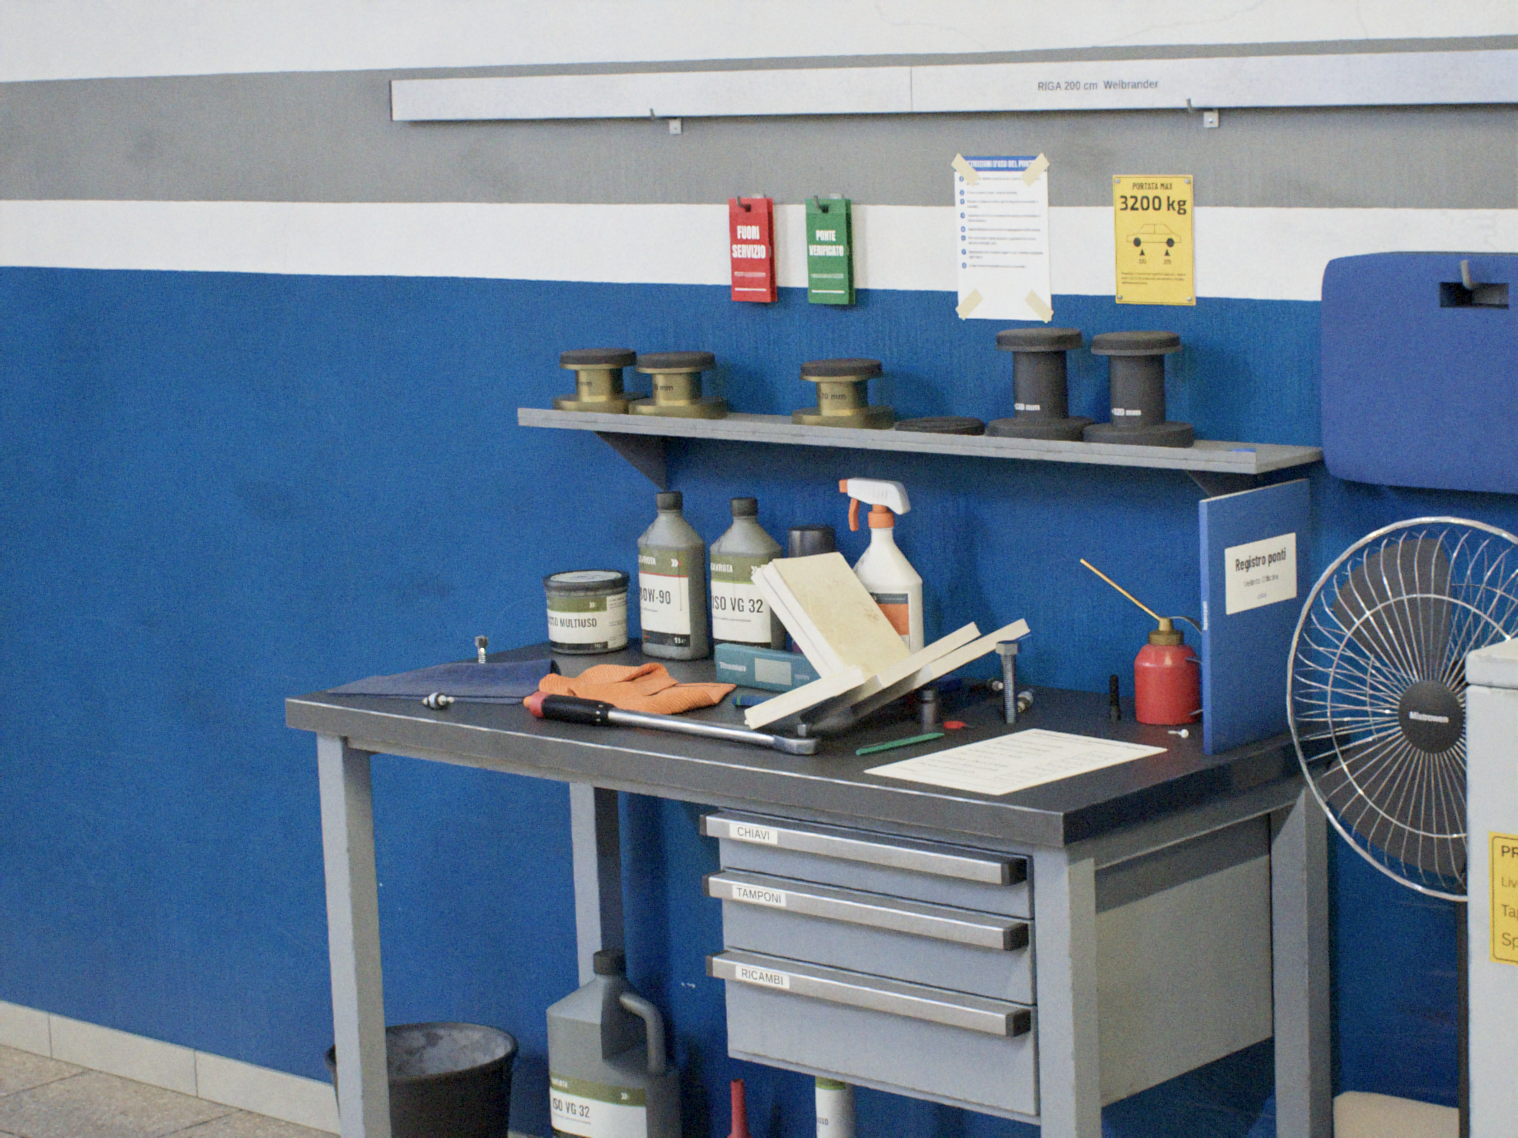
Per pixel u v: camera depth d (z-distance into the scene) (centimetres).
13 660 617.9
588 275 511.1
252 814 579.7
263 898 580.9
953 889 408.4
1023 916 402.0
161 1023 604.1
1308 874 431.3
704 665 487.8
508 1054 521.1
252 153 556.6
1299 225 429.5
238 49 555.4
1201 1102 458.1
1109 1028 412.2
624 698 460.1
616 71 501.8
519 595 530.2
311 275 551.4
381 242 539.6
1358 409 418.4
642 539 494.0
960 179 463.1
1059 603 462.2
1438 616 379.7
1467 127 412.3
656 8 495.0
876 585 465.9
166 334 577.2
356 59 537.6
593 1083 503.0
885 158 471.2
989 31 456.7
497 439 528.6
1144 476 450.2
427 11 525.8
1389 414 416.0
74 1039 619.0
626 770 434.3
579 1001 504.4
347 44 538.4
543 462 522.7
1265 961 435.6
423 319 535.7
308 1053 578.7
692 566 489.8
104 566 596.8
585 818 513.6
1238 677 419.1
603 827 513.7
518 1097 546.0
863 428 465.3
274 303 558.2
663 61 495.5
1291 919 433.0
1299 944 432.8
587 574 505.1
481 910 545.7
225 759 582.4
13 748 621.5
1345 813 391.7
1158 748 420.9
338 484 554.0
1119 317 449.3
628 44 499.5
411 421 540.7
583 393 498.3
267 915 580.8
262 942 582.7
